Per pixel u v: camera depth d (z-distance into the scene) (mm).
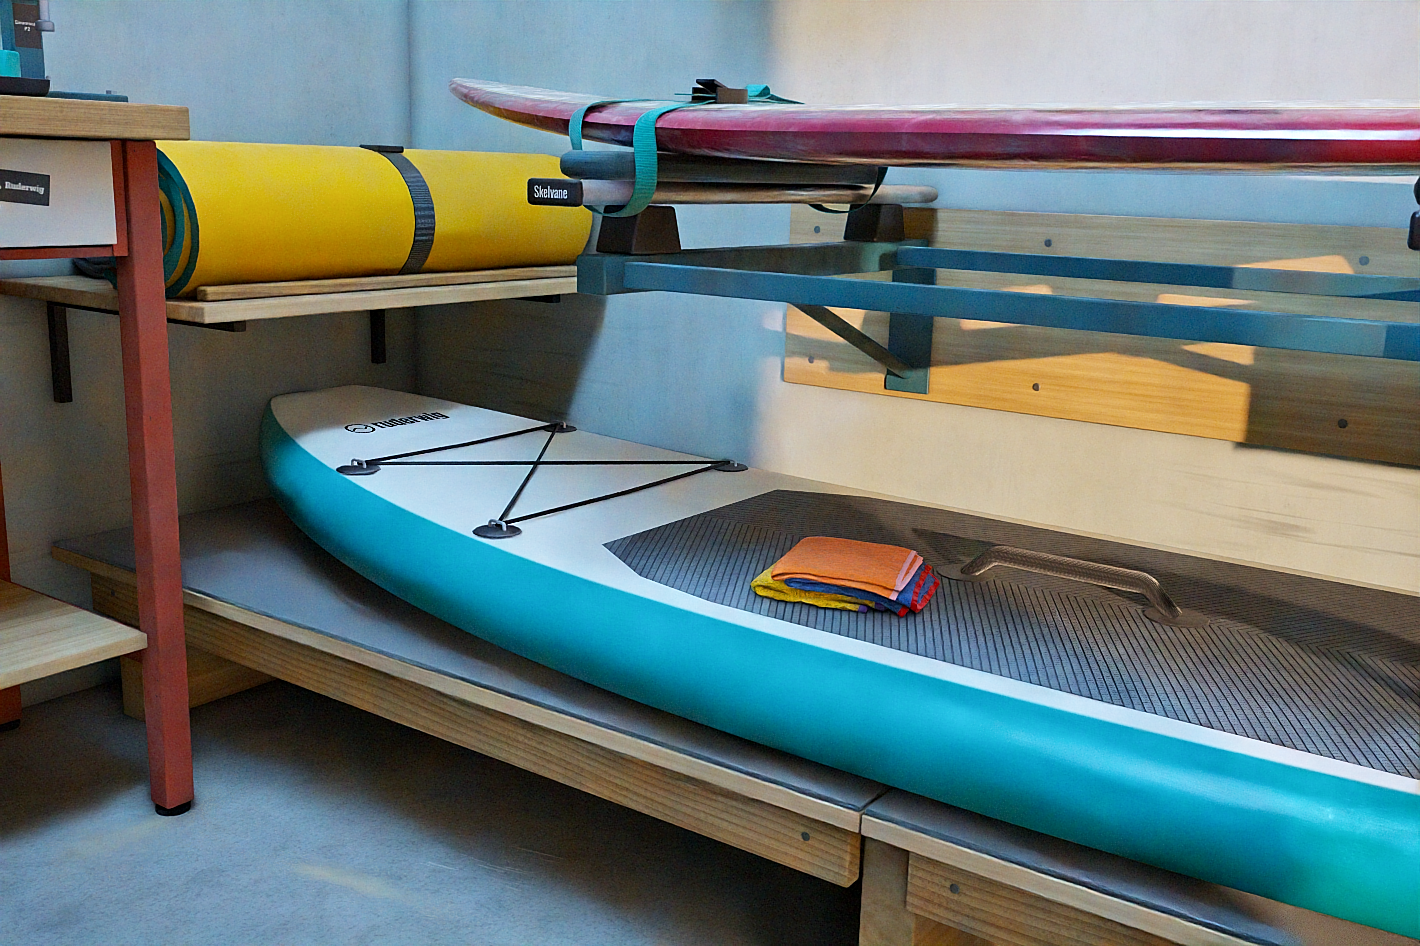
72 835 1723
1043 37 1838
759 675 1305
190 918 1543
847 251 1785
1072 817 1126
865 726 1231
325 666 1739
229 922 1537
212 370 2296
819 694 1266
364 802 1834
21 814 1773
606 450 2064
